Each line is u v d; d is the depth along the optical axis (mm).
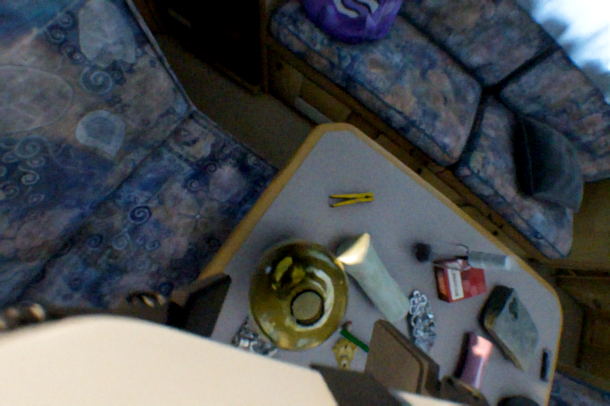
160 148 466
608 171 767
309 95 887
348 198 274
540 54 665
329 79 733
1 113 189
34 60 191
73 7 195
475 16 655
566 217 803
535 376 301
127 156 403
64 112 252
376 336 87
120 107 325
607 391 503
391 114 704
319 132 294
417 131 704
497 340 273
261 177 523
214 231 468
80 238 385
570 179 664
